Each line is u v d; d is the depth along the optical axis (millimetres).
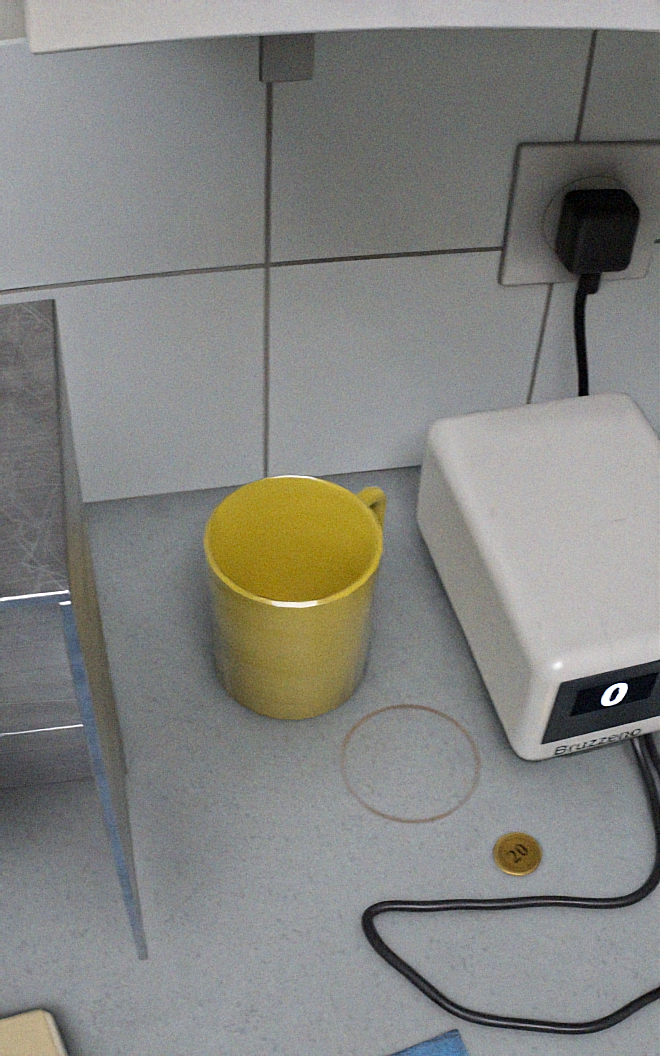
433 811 557
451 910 520
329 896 525
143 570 649
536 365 669
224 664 578
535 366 669
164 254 570
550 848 544
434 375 660
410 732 586
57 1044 450
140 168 533
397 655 617
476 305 629
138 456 662
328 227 577
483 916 520
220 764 570
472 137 553
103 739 359
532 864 536
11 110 497
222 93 513
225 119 523
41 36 265
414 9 279
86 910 515
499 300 630
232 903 521
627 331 662
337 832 547
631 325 659
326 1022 484
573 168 570
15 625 471
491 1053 476
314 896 525
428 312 627
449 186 571
